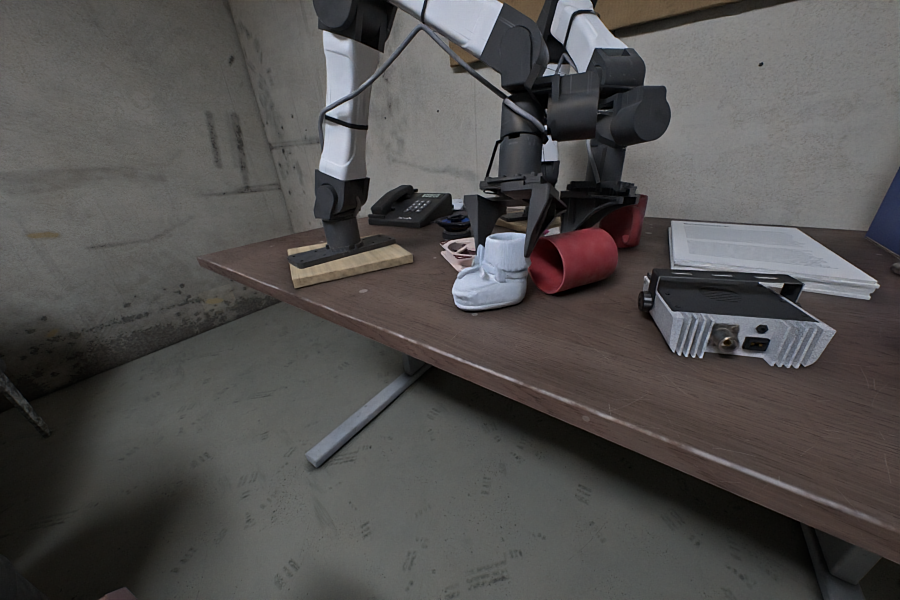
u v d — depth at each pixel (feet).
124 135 4.550
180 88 4.954
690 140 2.571
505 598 2.184
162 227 5.080
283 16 4.656
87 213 4.395
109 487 3.069
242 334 5.697
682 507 2.681
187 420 3.832
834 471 0.603
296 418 3.788
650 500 2.745
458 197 4.086
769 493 0.603
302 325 5.913
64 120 4.088
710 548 2.403
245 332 5.759
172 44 4.789
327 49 1.386
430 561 2.401
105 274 4.648
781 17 2.081
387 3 1.416
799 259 1.449
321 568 2.389
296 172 5.978
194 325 5.689
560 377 0.883
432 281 1.590
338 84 1.456
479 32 1.146
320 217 1.754
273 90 5.447
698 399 0.786
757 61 2.211
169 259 5.227
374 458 3.241
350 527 2.646
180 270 5.375
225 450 3.409
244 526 2.688
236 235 5.984
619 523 2.588
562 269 1.543
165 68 4.773
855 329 1.040
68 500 2.966
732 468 0.626
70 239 4.311
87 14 4.085
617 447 3.241
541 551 2.431
